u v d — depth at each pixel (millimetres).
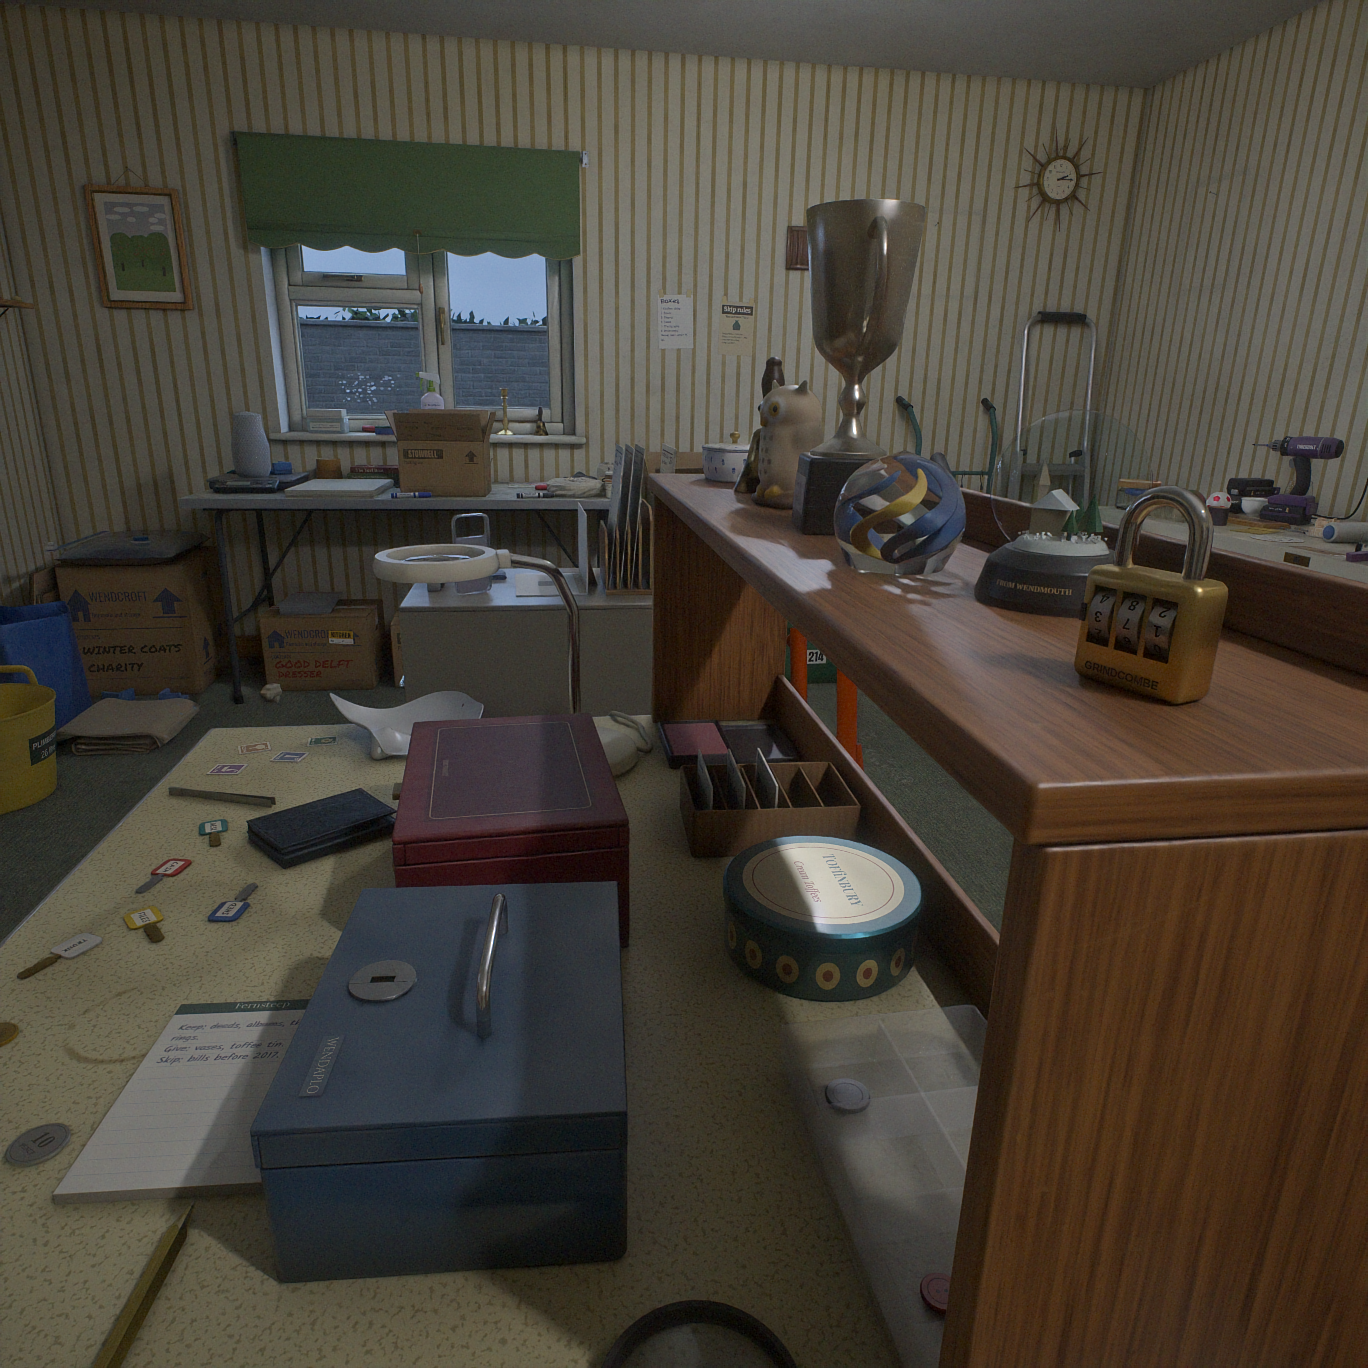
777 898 641
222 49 3333
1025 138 3820
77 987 617
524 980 490
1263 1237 285
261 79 3377
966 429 4161
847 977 610
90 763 2864
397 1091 411
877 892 651
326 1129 391
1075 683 302
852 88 3669
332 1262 413
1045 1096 254
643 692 1966
